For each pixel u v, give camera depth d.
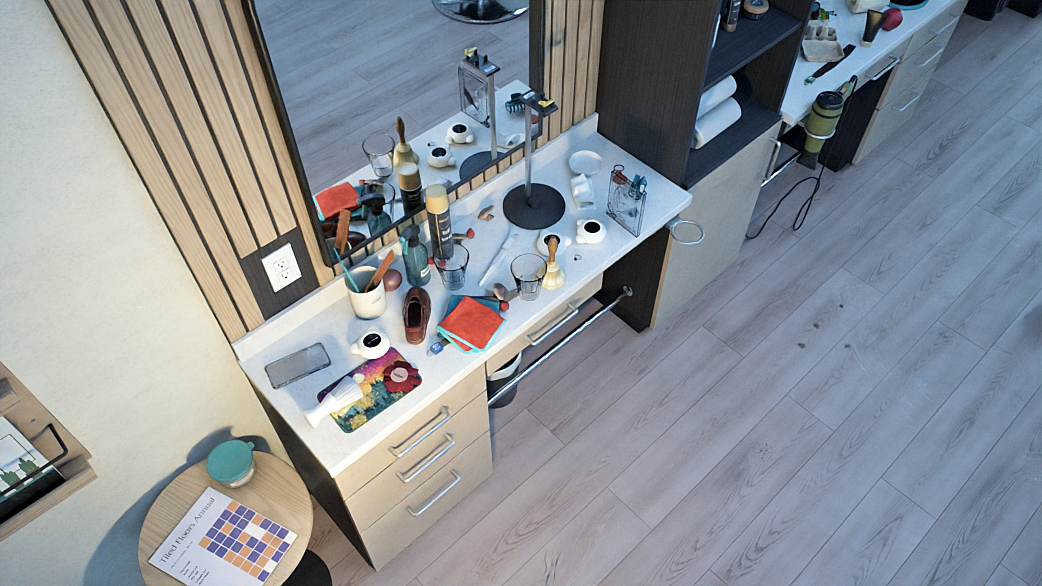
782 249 3.176
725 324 2.943
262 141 1.557
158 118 1.371
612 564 2.382
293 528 1.890
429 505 2.161
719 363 2.834
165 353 1.746
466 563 2.385
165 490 1.952
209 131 1.466
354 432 1.773
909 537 2.434
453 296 1.983
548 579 2.355
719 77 2.067
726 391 2.761
